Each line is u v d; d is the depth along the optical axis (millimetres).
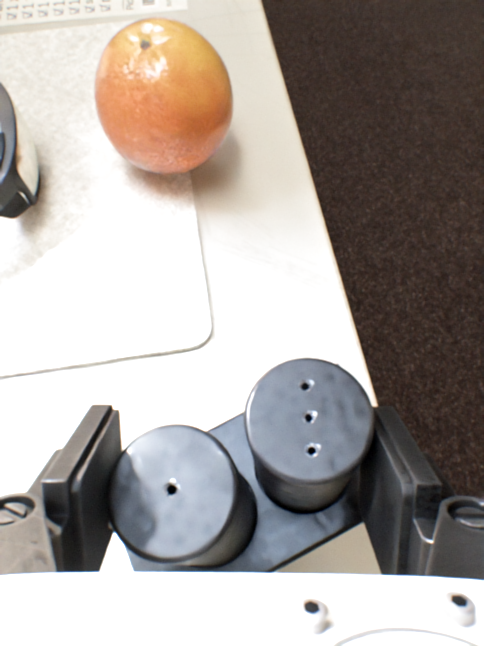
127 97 263
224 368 276
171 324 282
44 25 391
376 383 1213
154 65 258
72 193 320
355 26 1722
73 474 112
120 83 262
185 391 271
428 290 1312
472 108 1564
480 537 96
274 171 331
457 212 1409
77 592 73
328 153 1501
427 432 1164
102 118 281
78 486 110
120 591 73
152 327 282
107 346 278
